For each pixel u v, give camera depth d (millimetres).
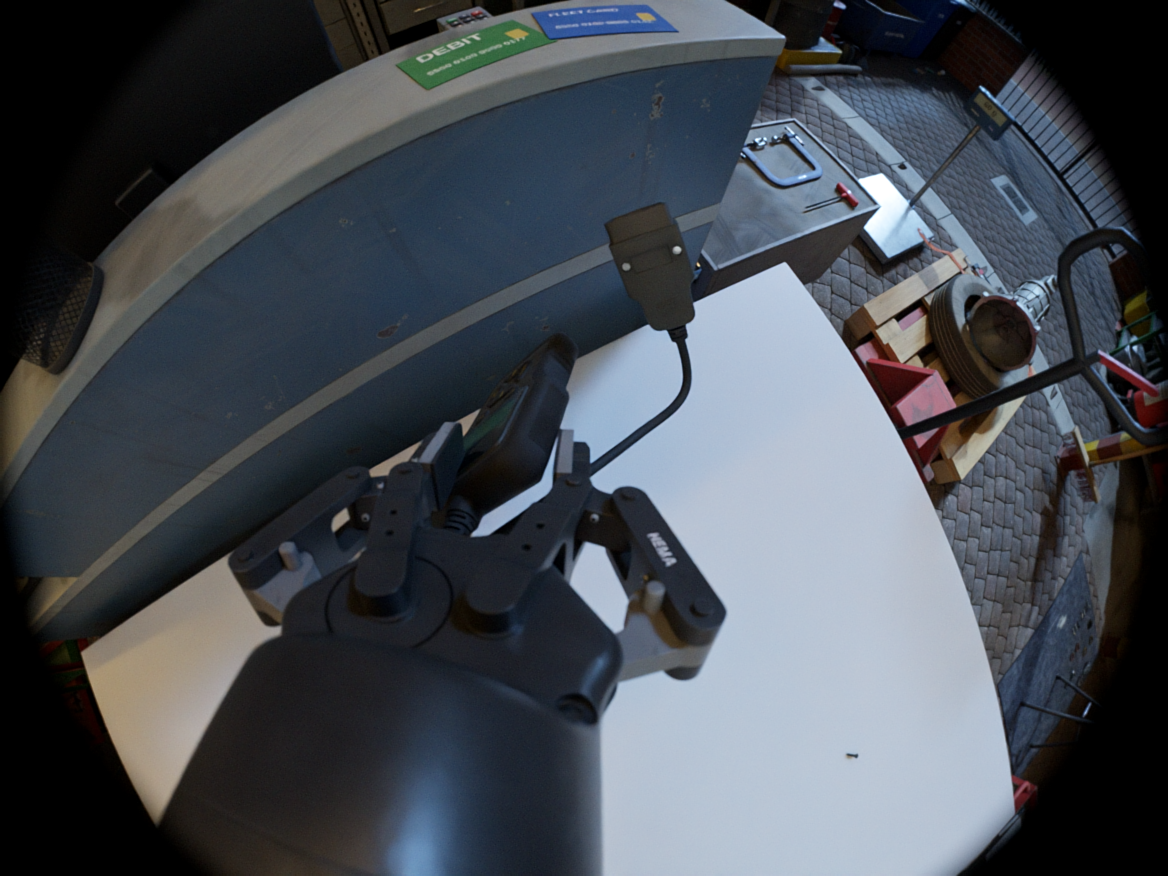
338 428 410
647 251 196
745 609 429
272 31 156
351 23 1010
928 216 1662
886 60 2207
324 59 203
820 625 422
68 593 272
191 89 151
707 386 493
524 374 217
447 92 164
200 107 169
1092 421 1383
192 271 155
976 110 937
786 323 516
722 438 477
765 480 465
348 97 168
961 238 1646
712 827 356
